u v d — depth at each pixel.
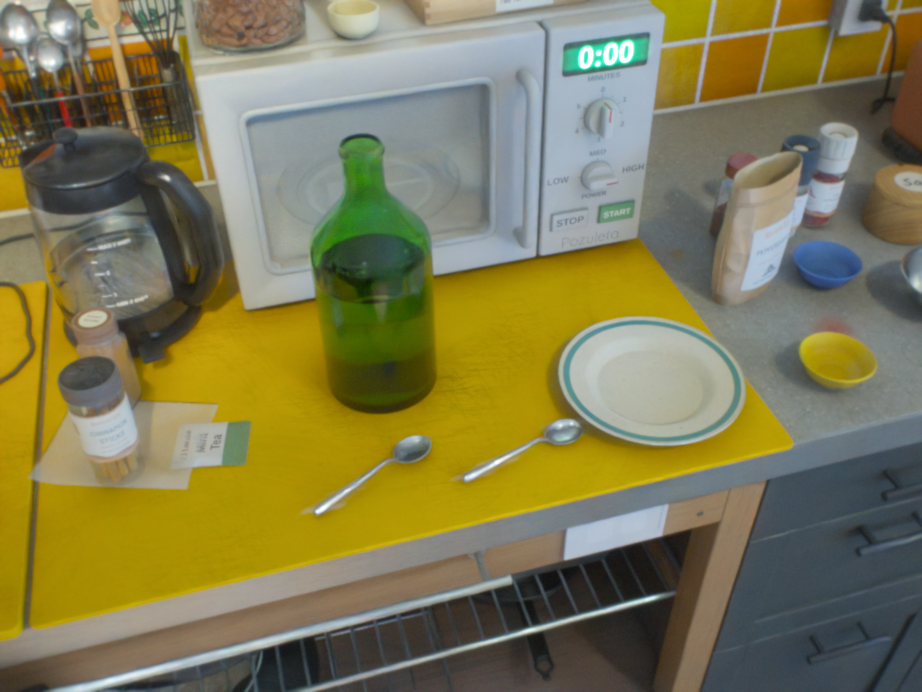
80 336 0.911
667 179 1.319
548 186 1.084
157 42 1.103
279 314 1.098
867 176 1.315
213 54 0.928
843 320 1.080
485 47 0.953
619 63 1.007
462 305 1.104
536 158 1.004
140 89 1.143
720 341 1.056
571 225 1.123
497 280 1.140
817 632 1.305
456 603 1.493
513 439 0.941
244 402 0.988
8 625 0.784
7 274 1.177
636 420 0.950
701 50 1.416
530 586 1.508
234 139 0.940
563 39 0.972
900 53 1.525
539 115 0.974
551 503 0.879
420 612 1.461
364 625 1.466
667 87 1.442
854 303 1.103
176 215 1.272
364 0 0.958
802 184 1.138
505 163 1.047
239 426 0.958
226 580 0.821
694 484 0.934
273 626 0.935
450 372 1.017
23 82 1.168
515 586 1.230
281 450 0.935
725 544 1.077
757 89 1.493
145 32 1.094
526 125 0.980
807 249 1.143
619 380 0.996
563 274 1.146
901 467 1.074
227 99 0.912
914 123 1.281
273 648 1.409
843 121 1.436
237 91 0.910
